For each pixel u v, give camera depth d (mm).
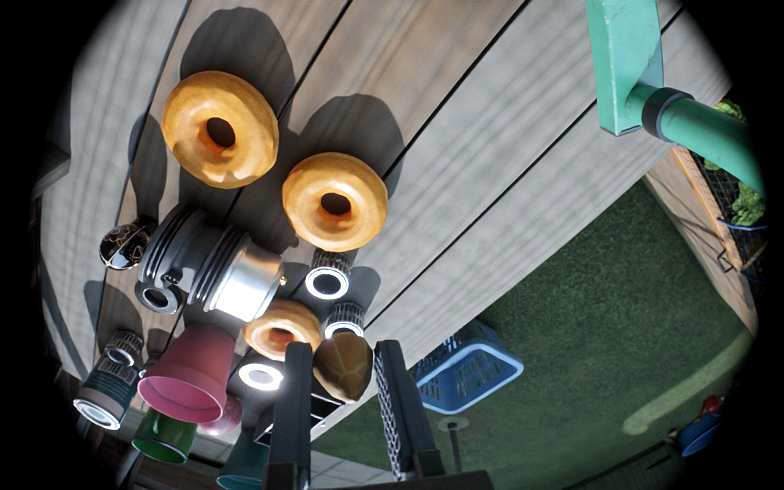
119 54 243
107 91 260
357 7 239
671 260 1499
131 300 409
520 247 375
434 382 1807
